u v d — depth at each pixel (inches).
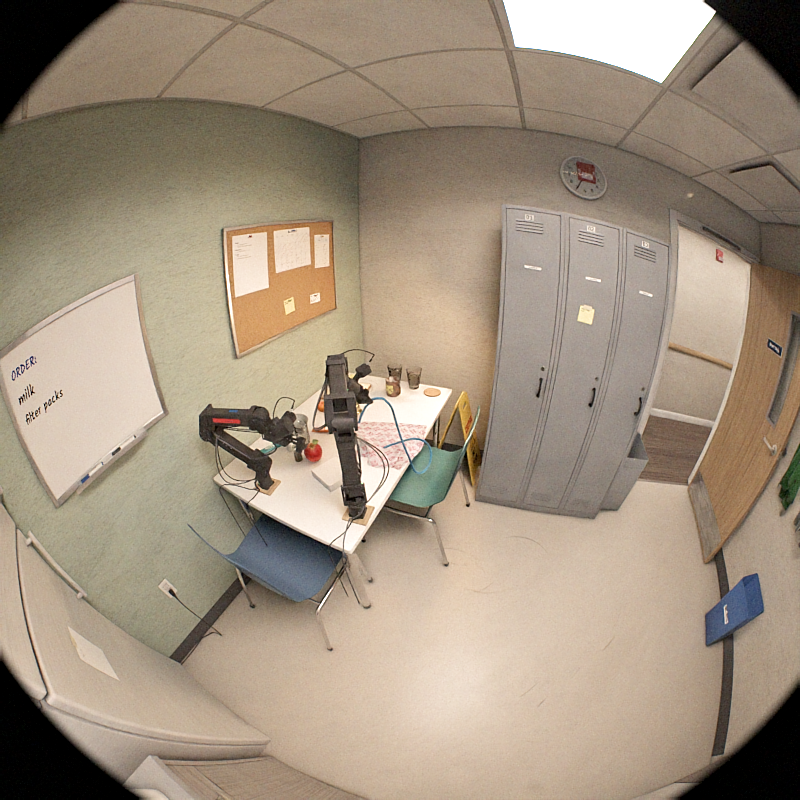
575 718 19.27
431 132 56.06
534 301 52.71
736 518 32.53
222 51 8.75
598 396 55.05
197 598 37.71
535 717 22.98
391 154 62.56
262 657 35.92
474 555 63.83
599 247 42.75
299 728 21.52
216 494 46.39
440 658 40.30
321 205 59.32
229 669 30.19
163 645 24.12
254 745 12.14
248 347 50.45
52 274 10.74
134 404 28.94
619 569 51.34
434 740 21.69
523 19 7.81
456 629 46.48
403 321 84.21
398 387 70.62
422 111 44.29
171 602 30.89
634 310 44.72
